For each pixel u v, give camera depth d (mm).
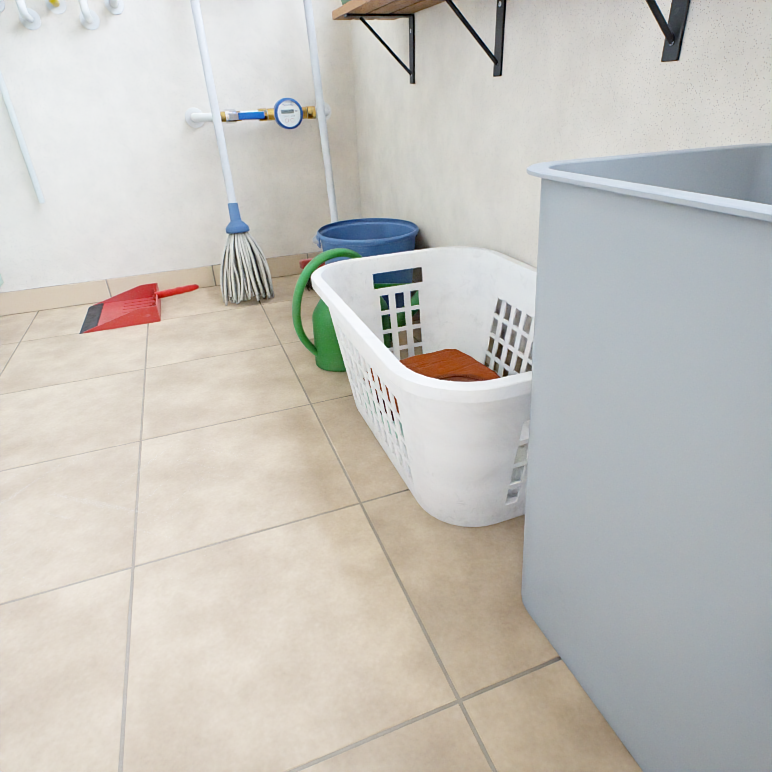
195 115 1537
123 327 1511
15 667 598
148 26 1457
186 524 792
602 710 522
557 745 506
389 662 587
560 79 829
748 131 577
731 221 280
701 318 311
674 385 342
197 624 639
